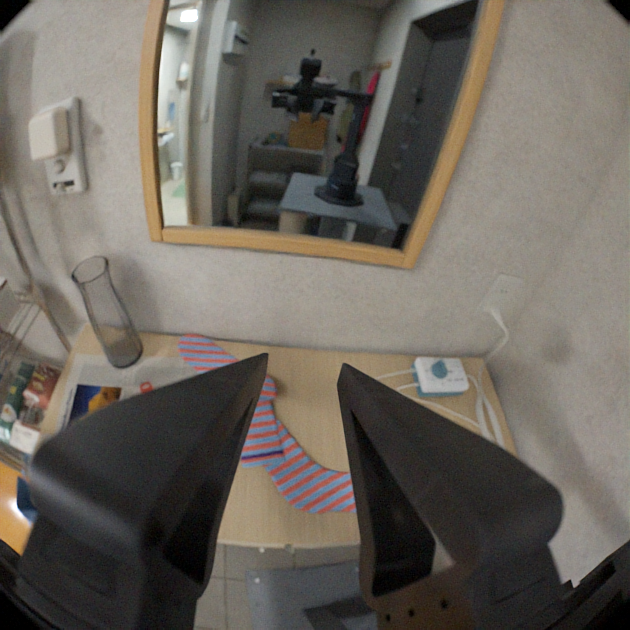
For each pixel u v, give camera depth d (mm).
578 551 202
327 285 464
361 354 574
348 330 546
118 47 165
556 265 434
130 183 309
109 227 351
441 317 533
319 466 396
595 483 246
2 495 528
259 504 341
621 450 218
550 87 206
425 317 530
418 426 53
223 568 808
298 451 409
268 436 414
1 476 602
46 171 242
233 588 746
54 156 211
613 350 285
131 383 425
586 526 218
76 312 475
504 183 331
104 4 102
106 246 374
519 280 460
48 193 282
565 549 234
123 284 434
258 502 342
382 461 69
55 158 234
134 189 316
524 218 370
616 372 272
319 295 479
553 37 141
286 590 777
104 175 291
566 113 228
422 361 532
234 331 535
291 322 523
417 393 519
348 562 910
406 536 52
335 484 378
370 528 54
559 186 320
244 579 791
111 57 173
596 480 247
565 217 360
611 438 248
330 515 345
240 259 418
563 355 403
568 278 402
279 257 420
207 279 442
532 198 343
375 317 523
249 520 320
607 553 135
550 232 385
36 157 198
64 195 294
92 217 333
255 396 82
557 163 292
